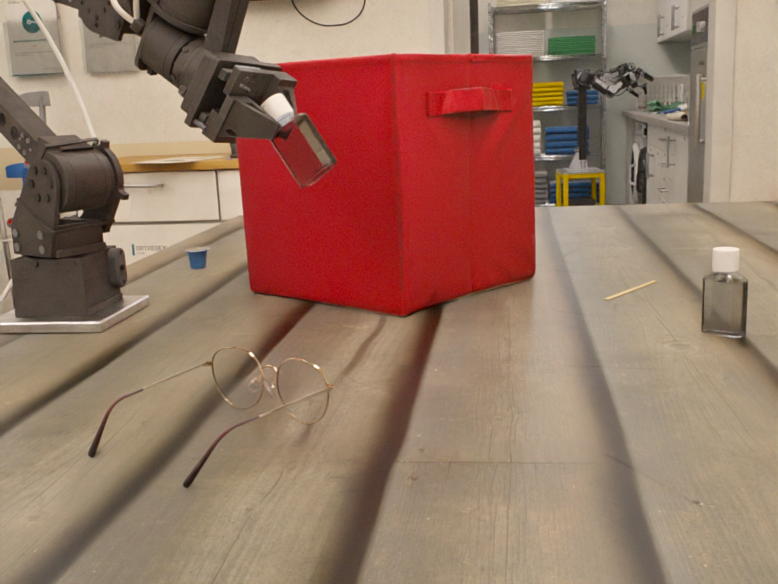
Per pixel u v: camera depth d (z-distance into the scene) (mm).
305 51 3457
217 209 3161
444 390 768
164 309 1125
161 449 662
